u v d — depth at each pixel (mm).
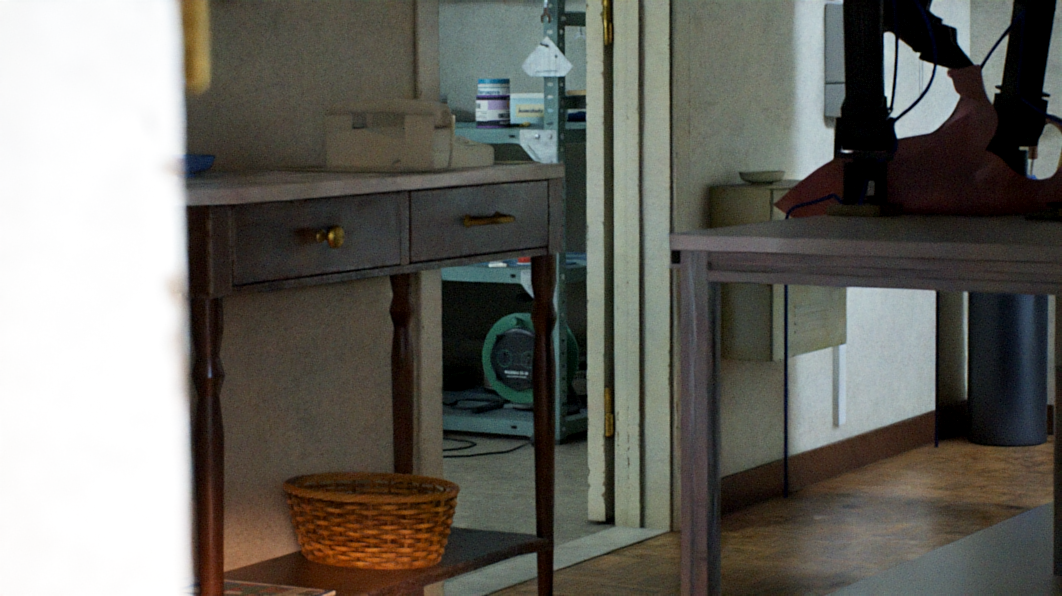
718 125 5572
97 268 428
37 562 418
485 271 6775
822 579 4929
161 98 441
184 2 454
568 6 7443
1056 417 3735
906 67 6491
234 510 4105
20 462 413
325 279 3695
